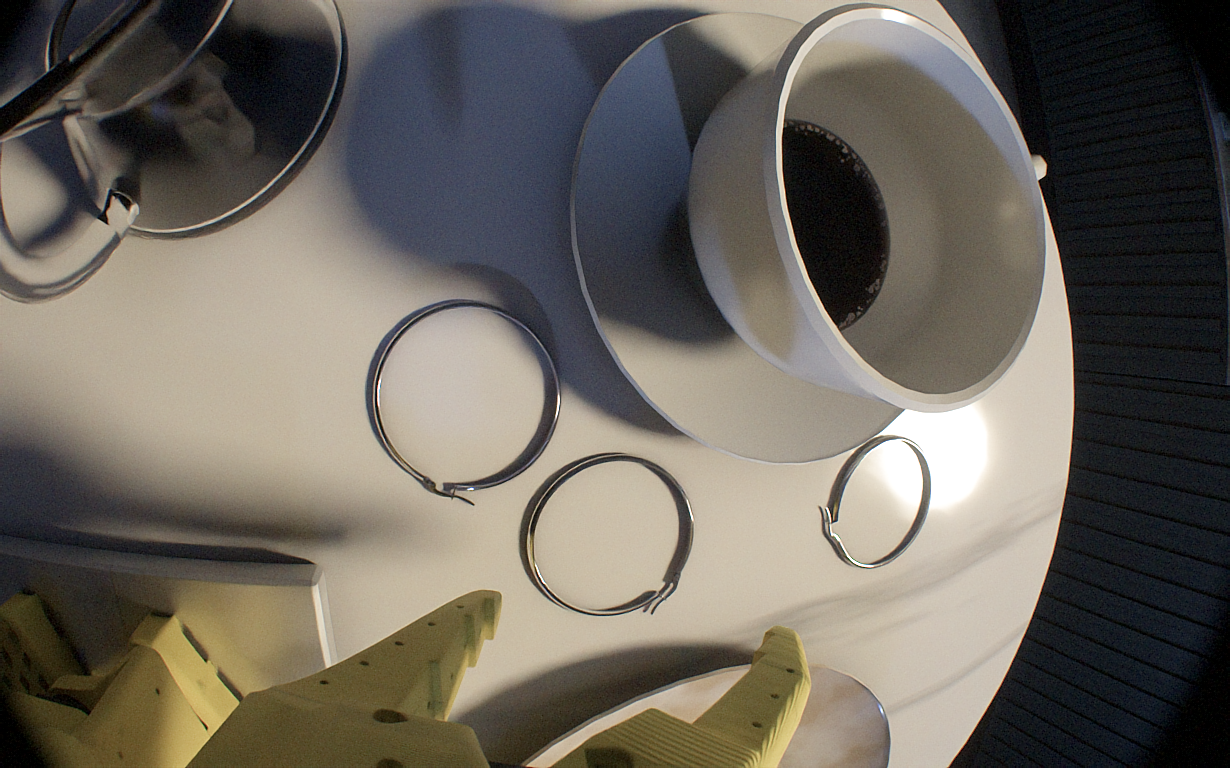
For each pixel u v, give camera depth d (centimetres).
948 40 11.1
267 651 13.4
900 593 20.8
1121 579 88.8
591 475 17.0
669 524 17.8
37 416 12.2
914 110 14.1
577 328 16.6
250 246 14.0
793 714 8.9
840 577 19.8
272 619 13.4
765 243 10.5
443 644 10.4
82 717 8.3
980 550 22.2
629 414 17.2
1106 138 90.6
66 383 12.5
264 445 14.5
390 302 15.2
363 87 14.4
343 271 14.8
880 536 20.2
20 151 11.1
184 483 13.8
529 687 17.0
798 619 19.5
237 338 14.1
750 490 18.4
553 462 16.7
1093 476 100.4
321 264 14.6
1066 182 104.3
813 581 19.5
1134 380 90.5
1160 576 78.1
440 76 15.0
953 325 14.5
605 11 16.1
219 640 13.0
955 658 22.6
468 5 15.0
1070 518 106.5
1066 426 23.6
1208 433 69.8
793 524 19.0
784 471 18.7
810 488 19.1
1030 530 23.3
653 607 17.7
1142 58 73.5
